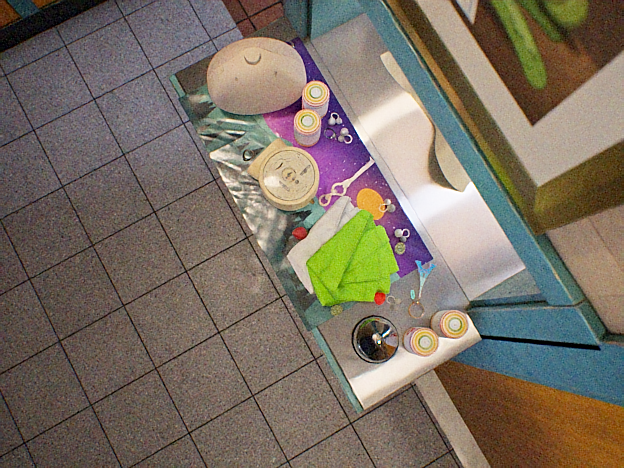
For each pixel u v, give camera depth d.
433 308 0.984
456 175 1.006
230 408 1.969
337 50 1.062
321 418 1.969
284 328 2.019
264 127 1.032
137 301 2.024
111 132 2.128
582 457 1.024
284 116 1.037
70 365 1.983
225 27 2.208
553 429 1.095
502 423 1.456
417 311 0.983
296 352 2.005
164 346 2.000
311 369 1.996
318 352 2.007
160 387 1.976
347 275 0.968
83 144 2.118
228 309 2.026
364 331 0.934
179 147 2.123
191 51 2.189
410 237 1.004
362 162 1.025
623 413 0.776
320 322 0.975
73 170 2.100
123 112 2.142
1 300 2.015
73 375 1.977
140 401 1.967
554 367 0.733
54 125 2.128
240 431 1.957
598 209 0.450
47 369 1.979
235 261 2.055
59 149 2.113
